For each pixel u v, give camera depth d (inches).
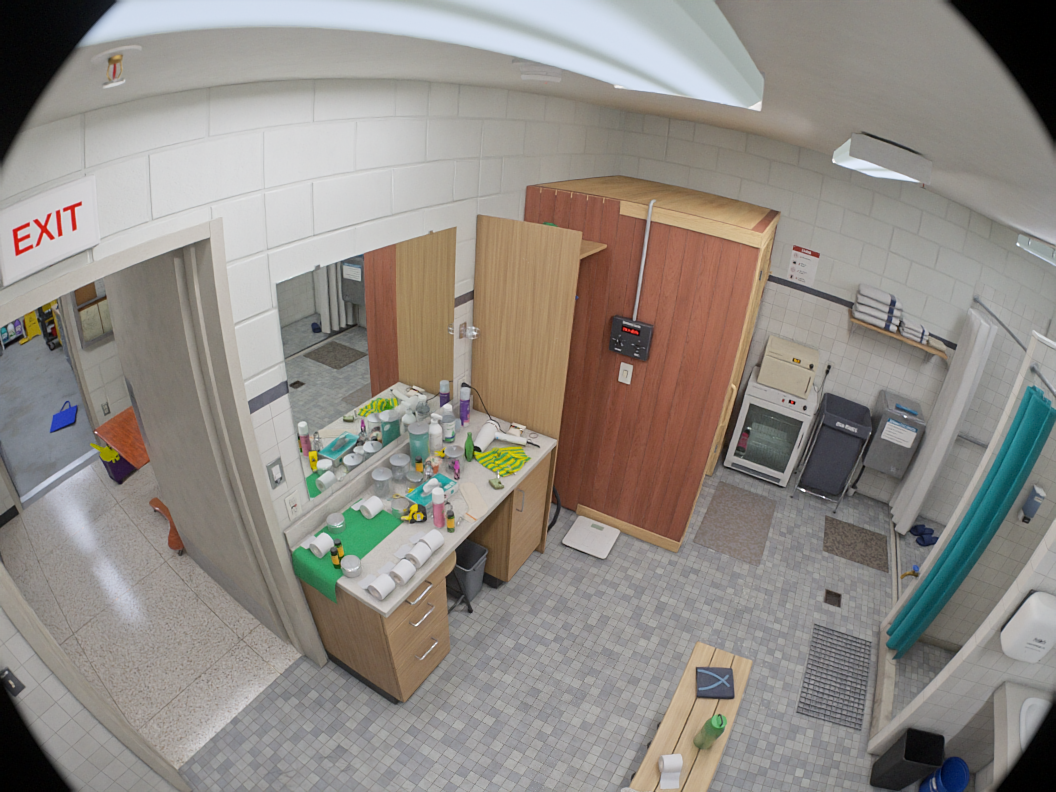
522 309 101.72
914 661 95.40
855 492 157.73
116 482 130.50
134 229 40.97
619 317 110.92
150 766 54.11
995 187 36.21
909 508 130.47
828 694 93.00
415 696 92.58
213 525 87.30
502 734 87.34
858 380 143.14
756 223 101.27
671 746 69.93
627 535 137.07
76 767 39.89
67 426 150.68
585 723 90.43
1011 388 113.05
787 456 165.25
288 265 62.98
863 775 73.94
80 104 24.27
